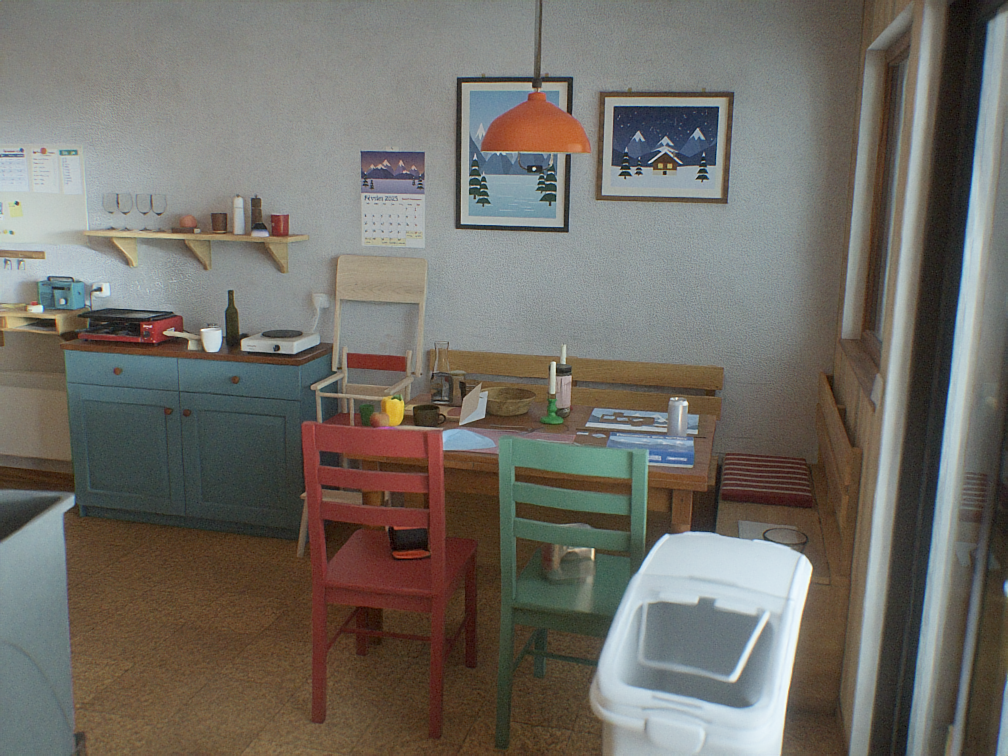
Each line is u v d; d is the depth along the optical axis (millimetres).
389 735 2953
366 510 2844
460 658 3425
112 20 4574
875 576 2674
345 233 4501
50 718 2355
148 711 3054
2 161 4858
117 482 4590
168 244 4733
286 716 3044
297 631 3600
